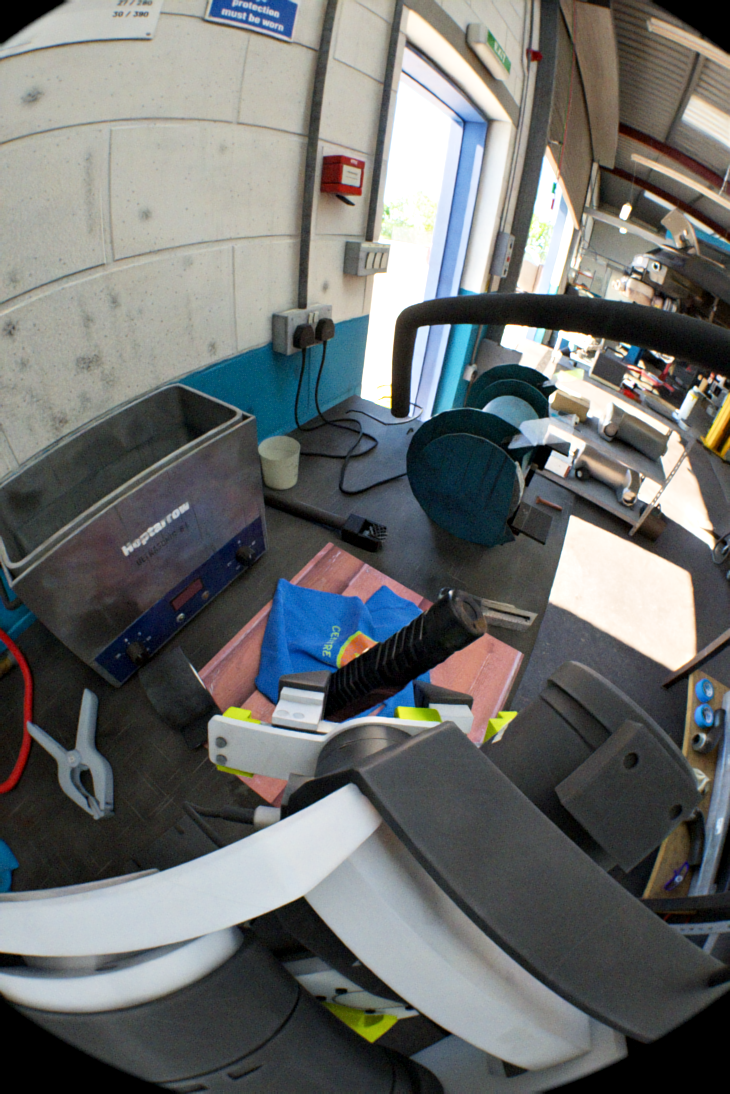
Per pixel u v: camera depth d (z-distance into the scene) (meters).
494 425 0.449
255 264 0.549
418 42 0.391
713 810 0.642
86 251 0.295
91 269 0.320
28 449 0.366
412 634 0.202
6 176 0.126
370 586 0.576
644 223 7.212
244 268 0.536
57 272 0.278
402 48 0.339
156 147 0.262
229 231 0.462
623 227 3.245
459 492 0.515
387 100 0.441
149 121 0.221
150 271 0.397
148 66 0.136
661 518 1.981
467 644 0.188
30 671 0.365
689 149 1.656
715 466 3.305
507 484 0.461
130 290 0.389
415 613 0.542
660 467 1.878
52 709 0.351
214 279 0.500
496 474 0.462
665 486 1.753
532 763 0.061
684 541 2.134
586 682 0.066
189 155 0.309
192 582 0.447
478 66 0.506
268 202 0.479
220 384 0.644
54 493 0.362
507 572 0.621
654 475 1.783
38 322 0.295
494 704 0.449
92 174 0.223
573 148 1.689
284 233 0.554
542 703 0.075
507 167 1.123
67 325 0.336
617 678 1.366
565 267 4.383
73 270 0.296
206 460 0.381
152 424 0.462
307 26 0.197
